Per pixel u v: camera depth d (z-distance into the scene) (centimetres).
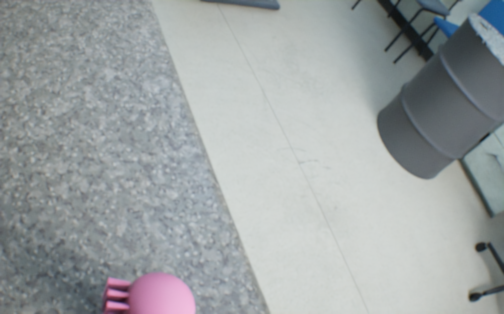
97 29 21.3
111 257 14.4
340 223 143.2
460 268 156.5
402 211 161.6
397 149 177.8
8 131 15.4
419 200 171.1
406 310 130.9
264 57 184.6
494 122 147.6
